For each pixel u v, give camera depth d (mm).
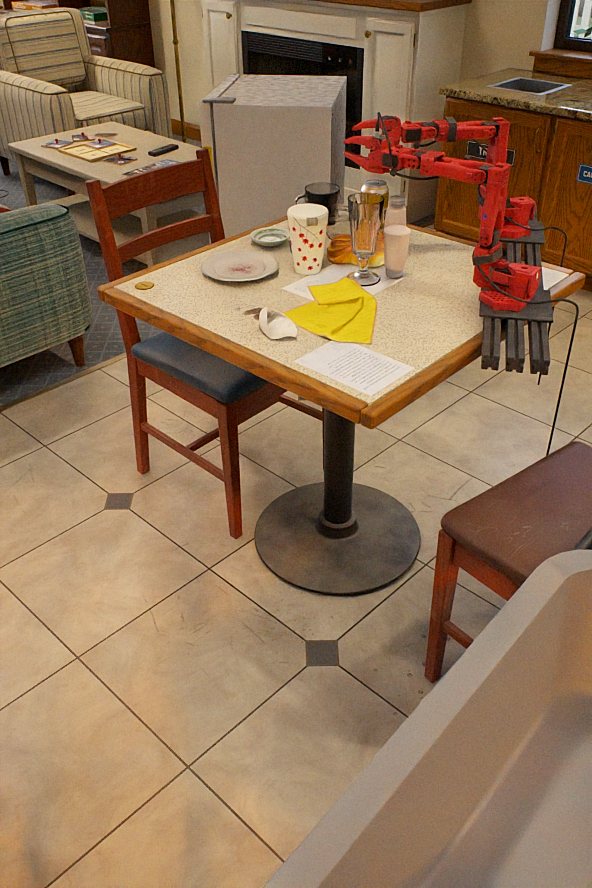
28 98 4199
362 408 1308
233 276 1732
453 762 556
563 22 3572
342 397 1333
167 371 2003
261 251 1864
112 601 1972
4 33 4411
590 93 3258
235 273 1745
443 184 3602
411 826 528
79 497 2308
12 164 5064
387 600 1965
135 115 4454
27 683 1772
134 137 3854
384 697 1732
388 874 519
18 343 2636
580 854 585
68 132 3945
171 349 2029
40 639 1875
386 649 1840
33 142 3799
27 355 2693
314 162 2712
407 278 1729
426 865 568
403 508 2222
